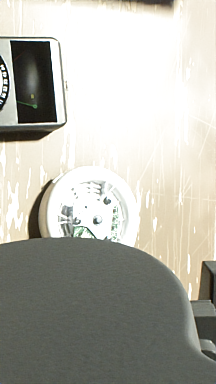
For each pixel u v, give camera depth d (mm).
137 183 359
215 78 381
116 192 339
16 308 50
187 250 376
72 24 337
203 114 378
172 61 367
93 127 345
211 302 151
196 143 376
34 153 330
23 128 310
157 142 364
